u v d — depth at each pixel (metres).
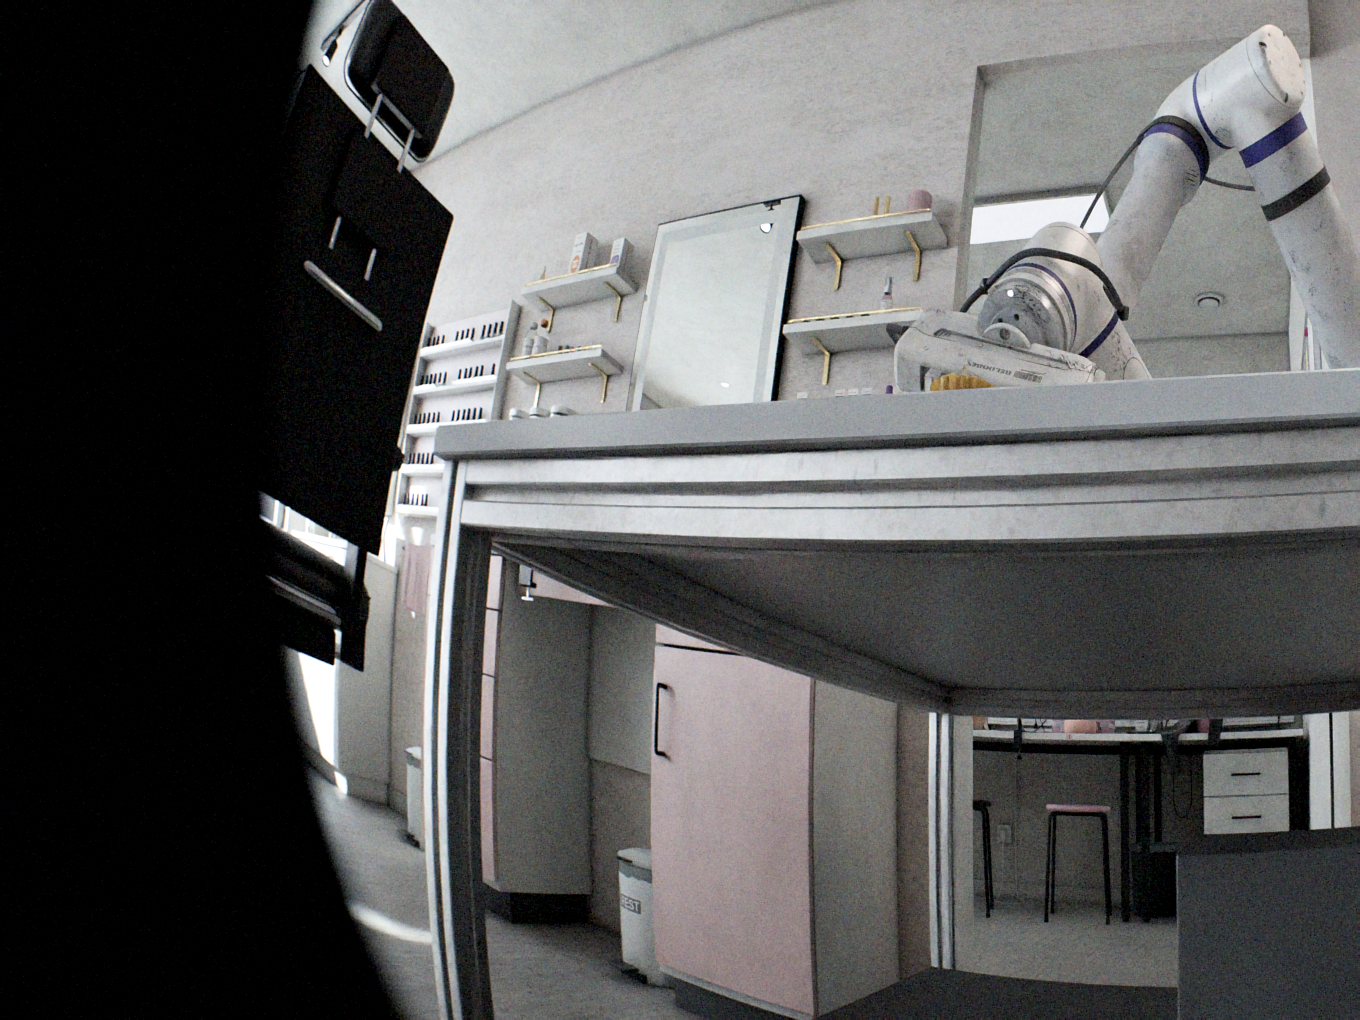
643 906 1.654
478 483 0.483
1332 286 1.392
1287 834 0.831
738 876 1.535
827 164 2.570
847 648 1.214
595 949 1.697
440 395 2.542
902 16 2.708
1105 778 4.527
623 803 2.056
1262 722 4.502
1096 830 4.452
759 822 1.566
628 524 0.460
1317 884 0.642
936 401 0.451
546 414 2.350
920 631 1.028
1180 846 4.392
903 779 2.036
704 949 1.489
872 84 2.639
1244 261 4.443
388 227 0.780
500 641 1.749
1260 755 3.909
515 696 1.782
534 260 2.658
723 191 2.598
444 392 2.518
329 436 0.693
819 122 2.623
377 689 2.124
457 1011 0.365
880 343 2.338
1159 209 1.302
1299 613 0.911
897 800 2.022
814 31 2.745
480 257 2.724
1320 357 2.782
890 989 1.269
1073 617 0.913
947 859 1.554
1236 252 4.368
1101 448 0.446
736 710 1.637
